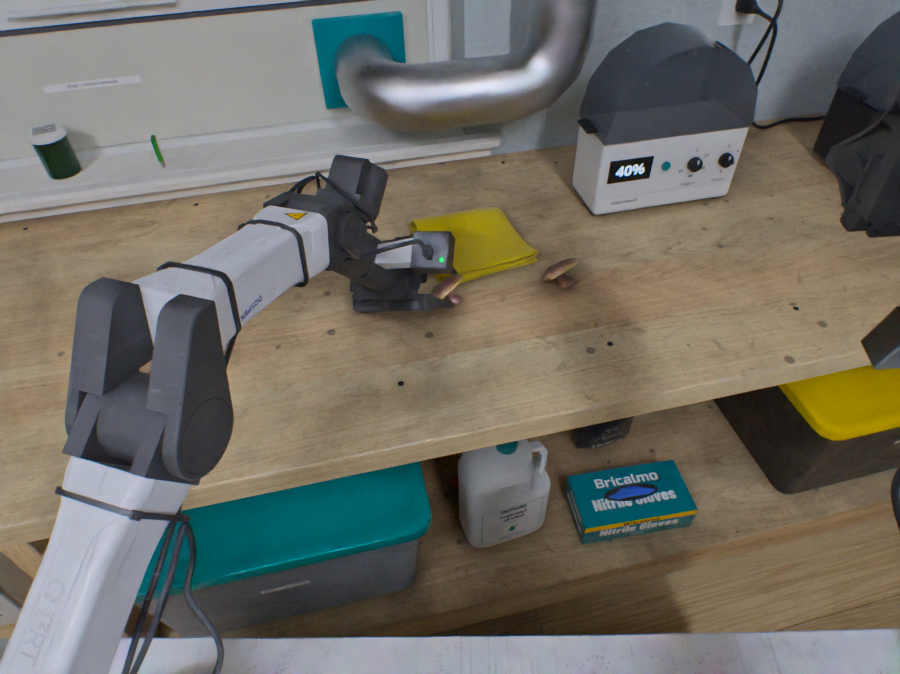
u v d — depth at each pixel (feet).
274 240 1.646
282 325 2.620
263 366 2.450
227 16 3.161
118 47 3.137
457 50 3.411
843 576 4.628
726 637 1.788
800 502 4.362
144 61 3.211
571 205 3.252
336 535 3.240
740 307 2.656
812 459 4.009
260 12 3.184
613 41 3.408
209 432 1.384
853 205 1.244
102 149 3.444
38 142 3.103
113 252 3.019
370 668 1.745
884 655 1.743
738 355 2.451
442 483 4.527
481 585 3.975
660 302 2.687
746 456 4.650
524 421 2.237
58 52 3.087
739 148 3.055
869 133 1.298
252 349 2.519
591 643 1.784
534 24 2.930
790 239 3.007
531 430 2.283
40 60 3.092
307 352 2.502
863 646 1.762
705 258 2.908
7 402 2.334
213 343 1.333
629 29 3.382
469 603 3.893
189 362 1.267
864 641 1.771
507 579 4.001
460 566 4.069
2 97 3.164
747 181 3.402
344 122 3.668
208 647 1.791
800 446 4.015
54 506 2.010
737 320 2.598
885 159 1.139
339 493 3.410
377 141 3.528
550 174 3.486
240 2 3.128
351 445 2.169
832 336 2.520
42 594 1.227
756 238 3.017
